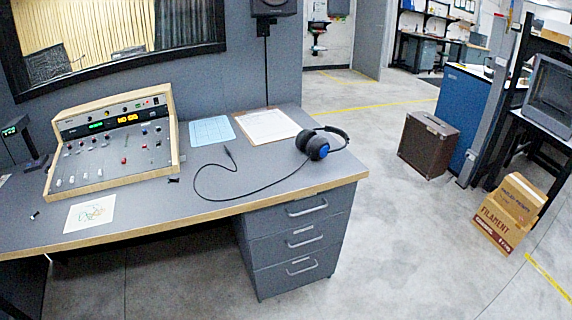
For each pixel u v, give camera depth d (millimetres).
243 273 1288
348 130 2645
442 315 997
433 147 1810
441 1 4750
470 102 1651
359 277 1254
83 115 781
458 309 1005
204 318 1053
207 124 1066
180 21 1044
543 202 1020
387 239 1461
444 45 5352
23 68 723
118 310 1013
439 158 1803
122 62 863
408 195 1790
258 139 948
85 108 796
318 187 745
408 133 2053
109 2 2631
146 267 1268
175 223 621
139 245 1395
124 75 903
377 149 2334
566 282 919
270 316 1082
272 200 704
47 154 852
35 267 975
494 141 1511
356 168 803
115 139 819
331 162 831
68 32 2554
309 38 4312
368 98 3485
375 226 1556
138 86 954
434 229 1496
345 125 2742
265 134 980
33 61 2346
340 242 1038
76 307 963
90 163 731
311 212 843
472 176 1781
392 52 5113
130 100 851
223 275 1272
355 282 1230
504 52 1200
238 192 710
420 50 4674
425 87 4181
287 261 964
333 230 959
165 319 1021
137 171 733
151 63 919
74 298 1005
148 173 743
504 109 1371
